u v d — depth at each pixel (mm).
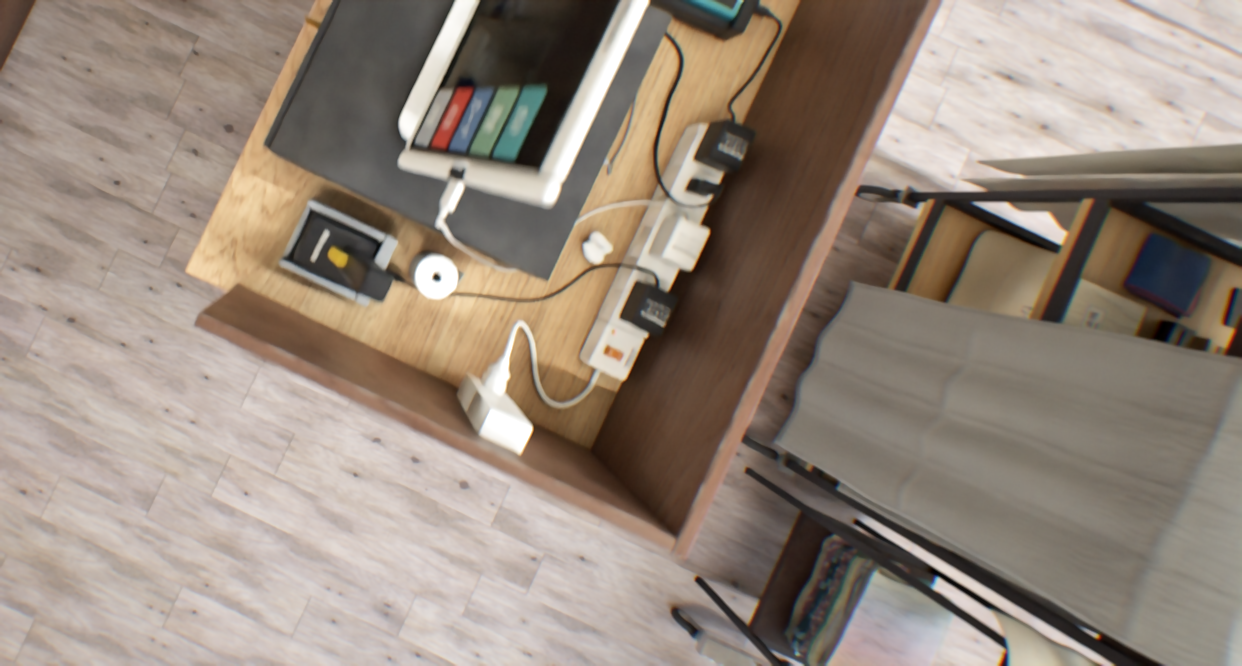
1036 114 1510
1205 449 739
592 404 598
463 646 1477
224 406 1490
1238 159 946
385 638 1477
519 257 501
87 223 1499
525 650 1477
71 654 1475
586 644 1478
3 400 1489
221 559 1481
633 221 602
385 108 504
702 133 575
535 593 1480
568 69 312
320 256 536
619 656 1477
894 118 1509
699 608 1480
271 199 602
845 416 1207
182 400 1490
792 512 1486
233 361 1492
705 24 586
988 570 1011
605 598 1480
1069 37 1515
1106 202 1014
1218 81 1513
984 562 936
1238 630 670
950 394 1031
